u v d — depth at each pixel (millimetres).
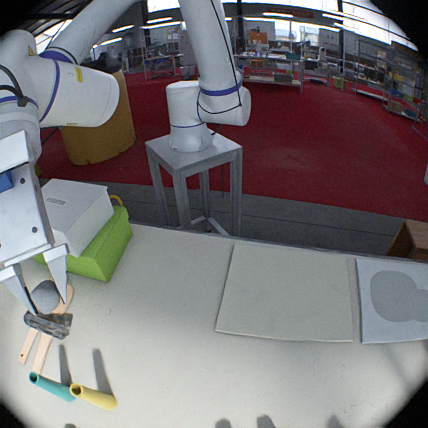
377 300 461
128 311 519
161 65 10685
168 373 410
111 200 2128
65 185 601
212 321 494
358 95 5338
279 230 1722
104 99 326
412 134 3347
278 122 3292
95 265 529
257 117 3461
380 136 3063
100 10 357
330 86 5860
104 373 404
